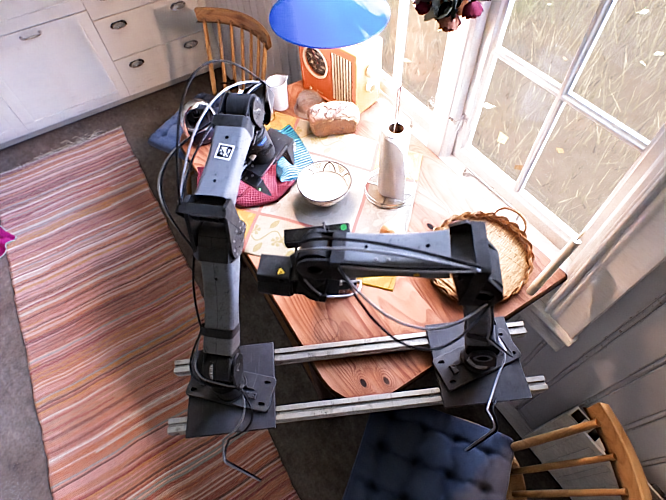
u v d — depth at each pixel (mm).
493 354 826
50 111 2559
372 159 1368
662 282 797
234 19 1781
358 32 909
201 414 917
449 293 1088
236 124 768
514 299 1075
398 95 1002
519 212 1134
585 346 1064
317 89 1527
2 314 1966
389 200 1269
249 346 998
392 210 1248
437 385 1703
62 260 2113
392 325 1050
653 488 1038
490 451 1114
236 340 842
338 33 902
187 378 1757
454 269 569
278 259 715
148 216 2246
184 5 2530
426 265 600
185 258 2095
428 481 1075
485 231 599
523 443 1067
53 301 1986
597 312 949
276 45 1916
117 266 2079
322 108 1353
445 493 1062
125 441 1632
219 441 1617
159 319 1911
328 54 1368
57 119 2605
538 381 932
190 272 2042
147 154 2517
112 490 1542
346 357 1010
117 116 2724
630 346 937
